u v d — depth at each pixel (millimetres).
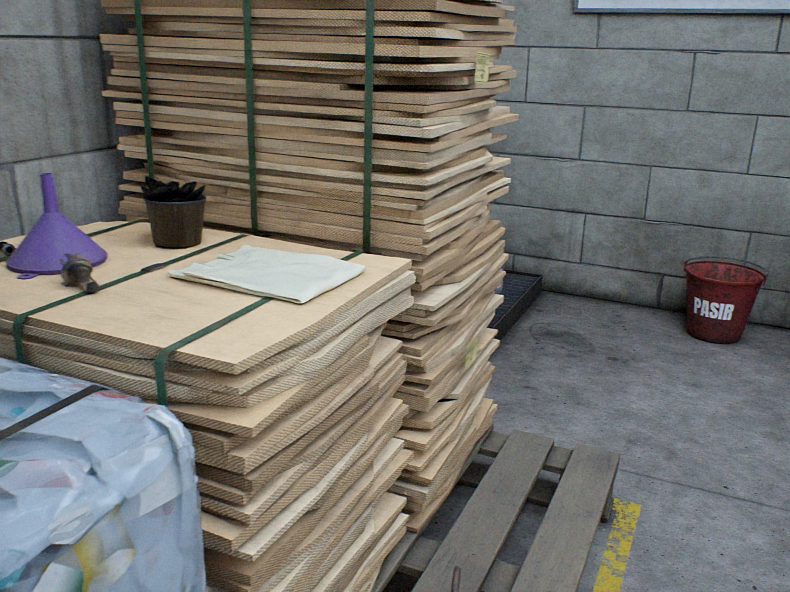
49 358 898
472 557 1317
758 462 1888
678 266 2900
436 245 1221
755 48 2576
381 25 1125
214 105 1290
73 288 1001
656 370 2413
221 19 1231
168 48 1282
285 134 1243
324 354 919
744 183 2715
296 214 1286
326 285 998
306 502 949
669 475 1821
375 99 1161
